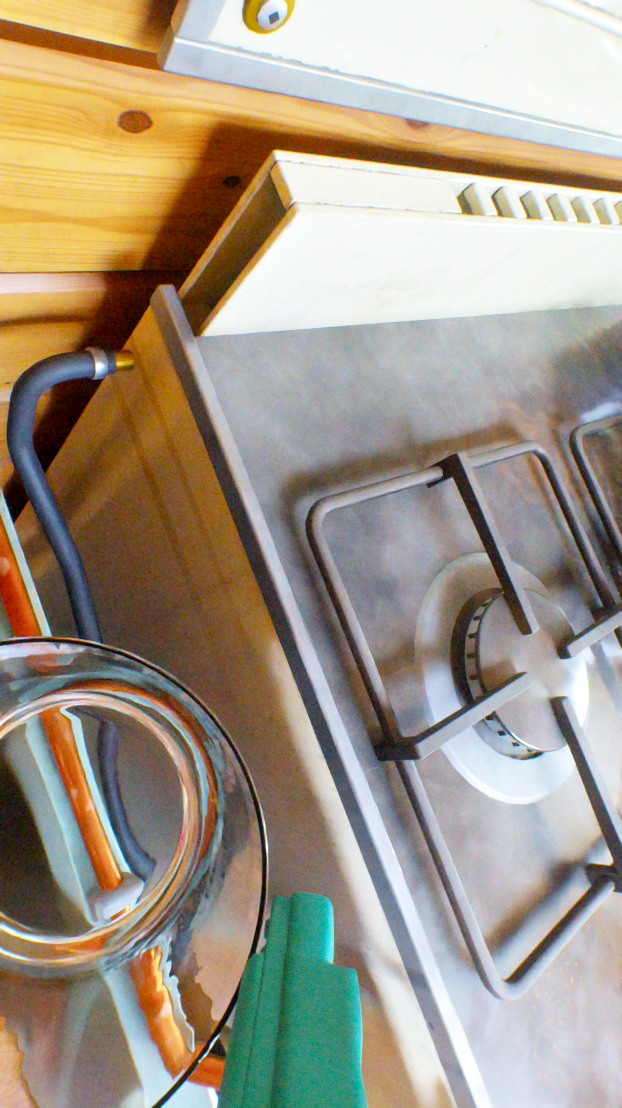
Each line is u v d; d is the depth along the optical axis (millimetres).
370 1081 385
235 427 354
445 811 354
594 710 443
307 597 347
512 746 394
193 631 422
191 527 391
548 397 524
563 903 379
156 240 377
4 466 628
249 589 357
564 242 427
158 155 313
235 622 378
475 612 396
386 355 436
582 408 546
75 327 435
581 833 403
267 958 100
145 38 253
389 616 373
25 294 380
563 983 362
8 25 244
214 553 377
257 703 381
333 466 383
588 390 560
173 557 419
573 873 390
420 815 328
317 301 372
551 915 372
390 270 369
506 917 355
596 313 608
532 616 388
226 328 361
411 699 364
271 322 376
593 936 384
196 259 411
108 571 511
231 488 345
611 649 472
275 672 357
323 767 343
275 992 92
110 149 299
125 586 492
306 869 384
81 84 262
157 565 440
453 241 363
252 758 402
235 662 389
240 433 355
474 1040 323
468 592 407
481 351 494
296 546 353
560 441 515
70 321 426
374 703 335
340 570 364
